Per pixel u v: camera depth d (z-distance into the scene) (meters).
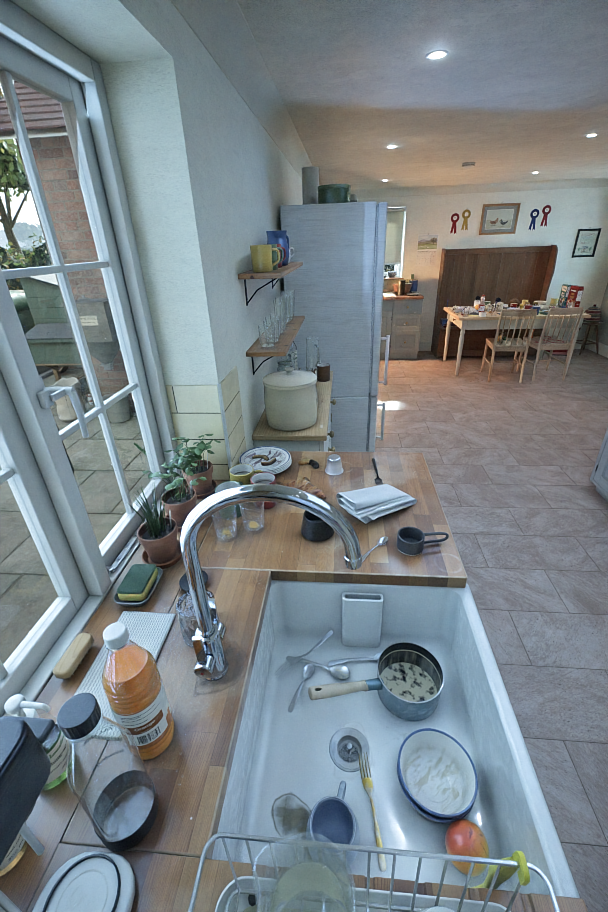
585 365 5.623
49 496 0.877
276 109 2.038
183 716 0.750
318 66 1.588
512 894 0.534
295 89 1.819
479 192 5.581
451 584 1.047
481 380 5.185
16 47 0.777
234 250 1.507
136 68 0.974
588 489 2.931
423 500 1.338
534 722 1.550
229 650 0.869
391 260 6.112
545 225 5.695
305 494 0.609
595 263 5.859
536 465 3.257
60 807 0.634
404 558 1.100
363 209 2.313
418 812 0.804
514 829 0.705
